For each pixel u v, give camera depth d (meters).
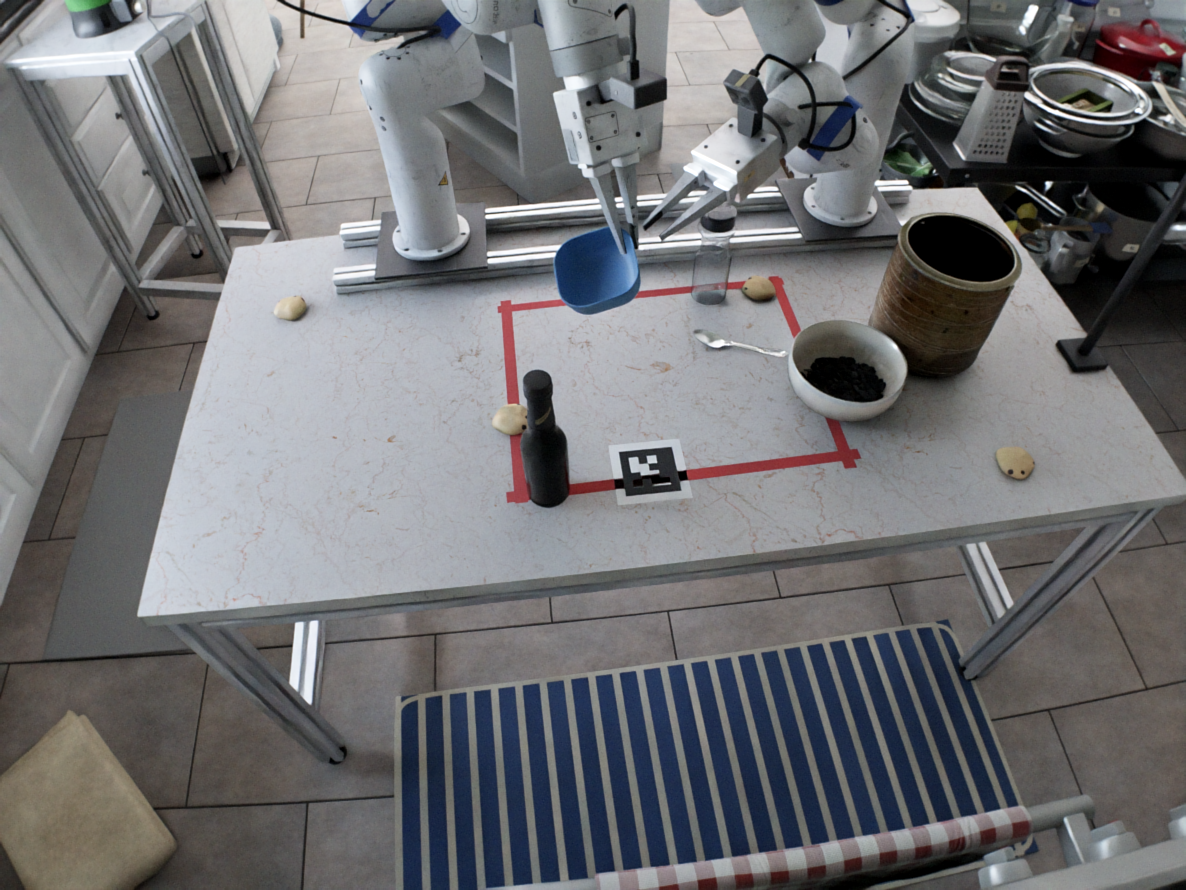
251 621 0.904
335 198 2.587
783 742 1.428
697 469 0.963
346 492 0.951
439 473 0.967
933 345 0.995
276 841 1.330
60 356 1.832
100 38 1.568
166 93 2.410
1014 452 0.949
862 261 1.214
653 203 1.267
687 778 1.392
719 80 3.071
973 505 0.920
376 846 1.327
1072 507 0.914
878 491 0.936
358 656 1.559
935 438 0.986
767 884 0.643
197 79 2.390
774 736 1.436
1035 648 1.531
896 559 1.675
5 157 1.615
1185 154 1.544
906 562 1.669
